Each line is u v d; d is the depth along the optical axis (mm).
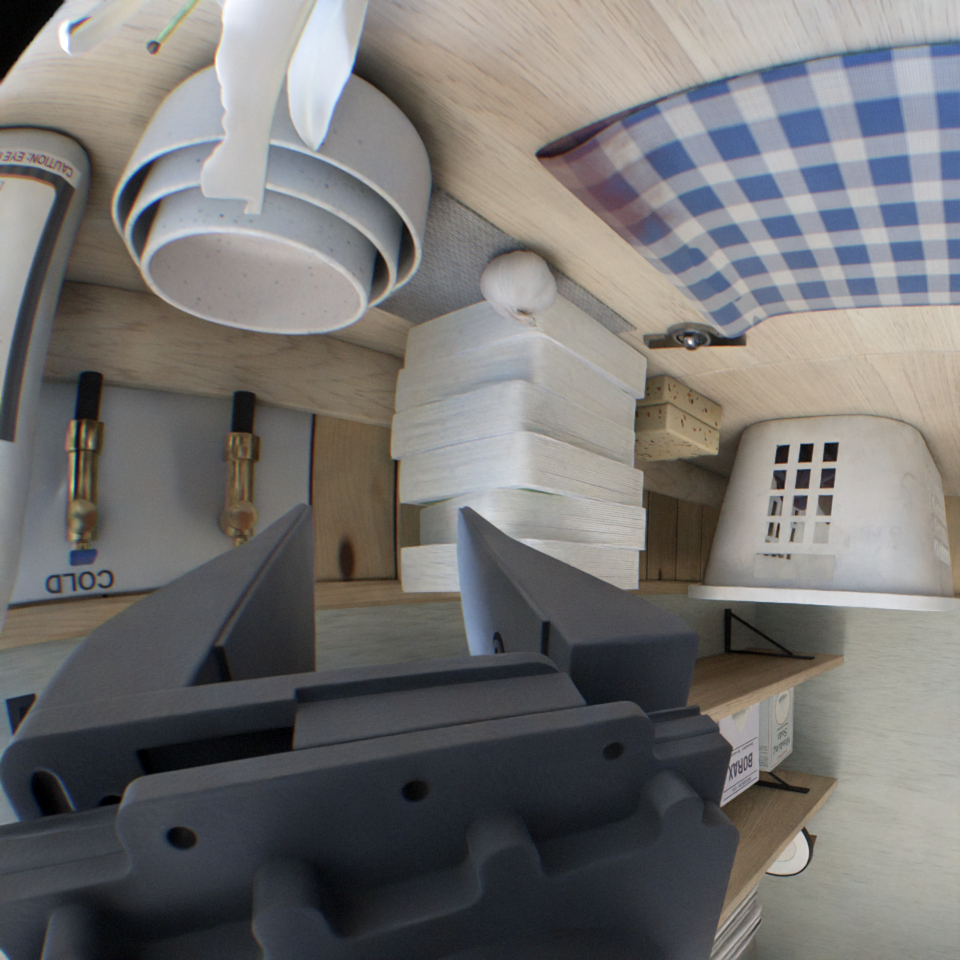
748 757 969
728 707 678
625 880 55
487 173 168
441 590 347
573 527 379
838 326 374
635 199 197
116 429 148
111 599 169
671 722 64
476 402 300
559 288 290
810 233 246
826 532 1062
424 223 152
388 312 270
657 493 829
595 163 167
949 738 1225
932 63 126
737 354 430
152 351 149
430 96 110
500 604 77
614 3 92
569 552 370
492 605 81
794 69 131
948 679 1198
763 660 1066
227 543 253
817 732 1317
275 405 259
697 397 525
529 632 68
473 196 182
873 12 106
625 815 57
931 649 1196
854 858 1361
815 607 1253
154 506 191
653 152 171
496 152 156
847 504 600
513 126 142
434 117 122
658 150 171
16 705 108
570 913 51
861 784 1312
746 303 321
